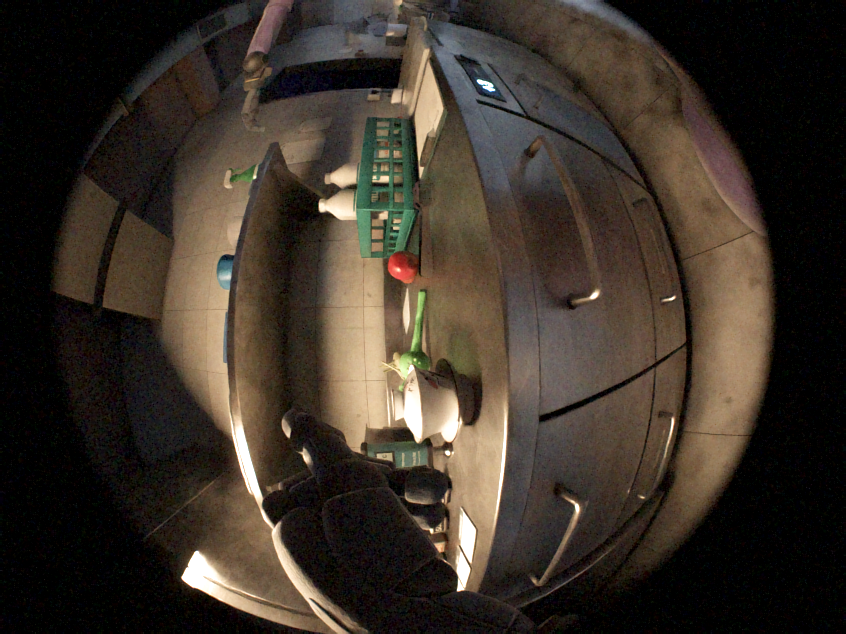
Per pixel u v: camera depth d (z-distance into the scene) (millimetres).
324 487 51
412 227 600
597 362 211
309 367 854
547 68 489
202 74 505
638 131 364
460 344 290
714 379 195
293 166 986
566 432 190
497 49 427
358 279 944
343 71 2885
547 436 186
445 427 233
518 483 162
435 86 299
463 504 238
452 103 248
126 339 614
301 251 924
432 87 318
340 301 918
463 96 242
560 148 274
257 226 570
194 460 523
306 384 839
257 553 217
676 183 299
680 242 354
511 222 204
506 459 166
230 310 473
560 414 195
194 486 361
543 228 225
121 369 558
